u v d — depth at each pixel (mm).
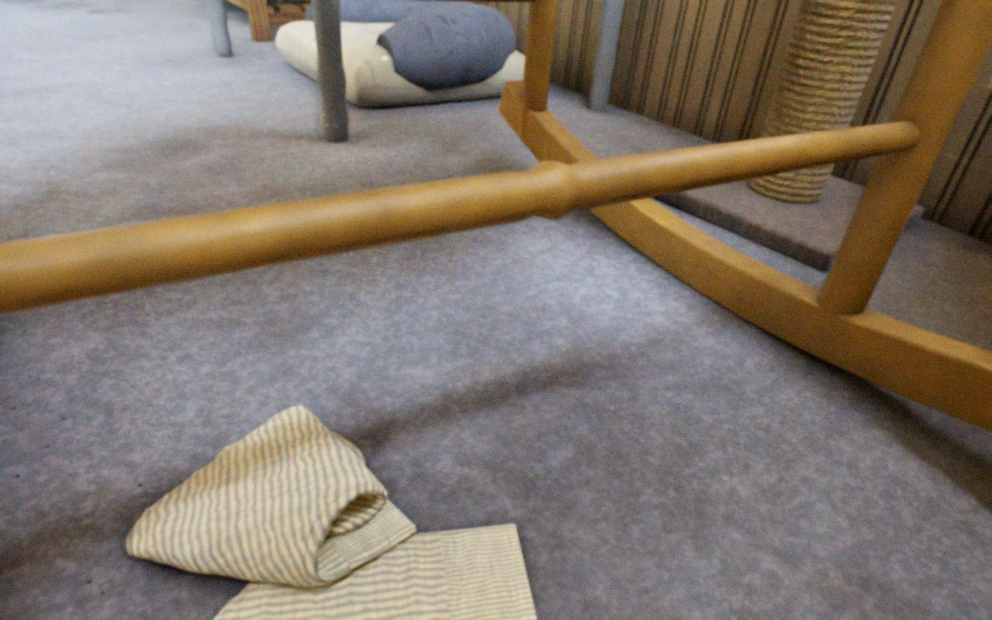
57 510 294
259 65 1144
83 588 262
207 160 706
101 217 563
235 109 888
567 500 325
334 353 417
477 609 264
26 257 150
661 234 550
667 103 987
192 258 168
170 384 377
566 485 334
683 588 286
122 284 162
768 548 309
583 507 322
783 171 299
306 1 1411
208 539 266
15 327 413
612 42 979
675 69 956
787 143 292
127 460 324
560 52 1157
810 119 622
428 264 534
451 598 267
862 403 416
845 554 309
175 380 381
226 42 1167
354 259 531
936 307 541
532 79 665
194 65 1106
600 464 349
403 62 905
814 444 377
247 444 310
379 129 857
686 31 921
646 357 441
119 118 814
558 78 1182
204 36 1350
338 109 773
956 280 591
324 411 368
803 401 412
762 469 356
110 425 344
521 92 704
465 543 291
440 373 408
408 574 275
